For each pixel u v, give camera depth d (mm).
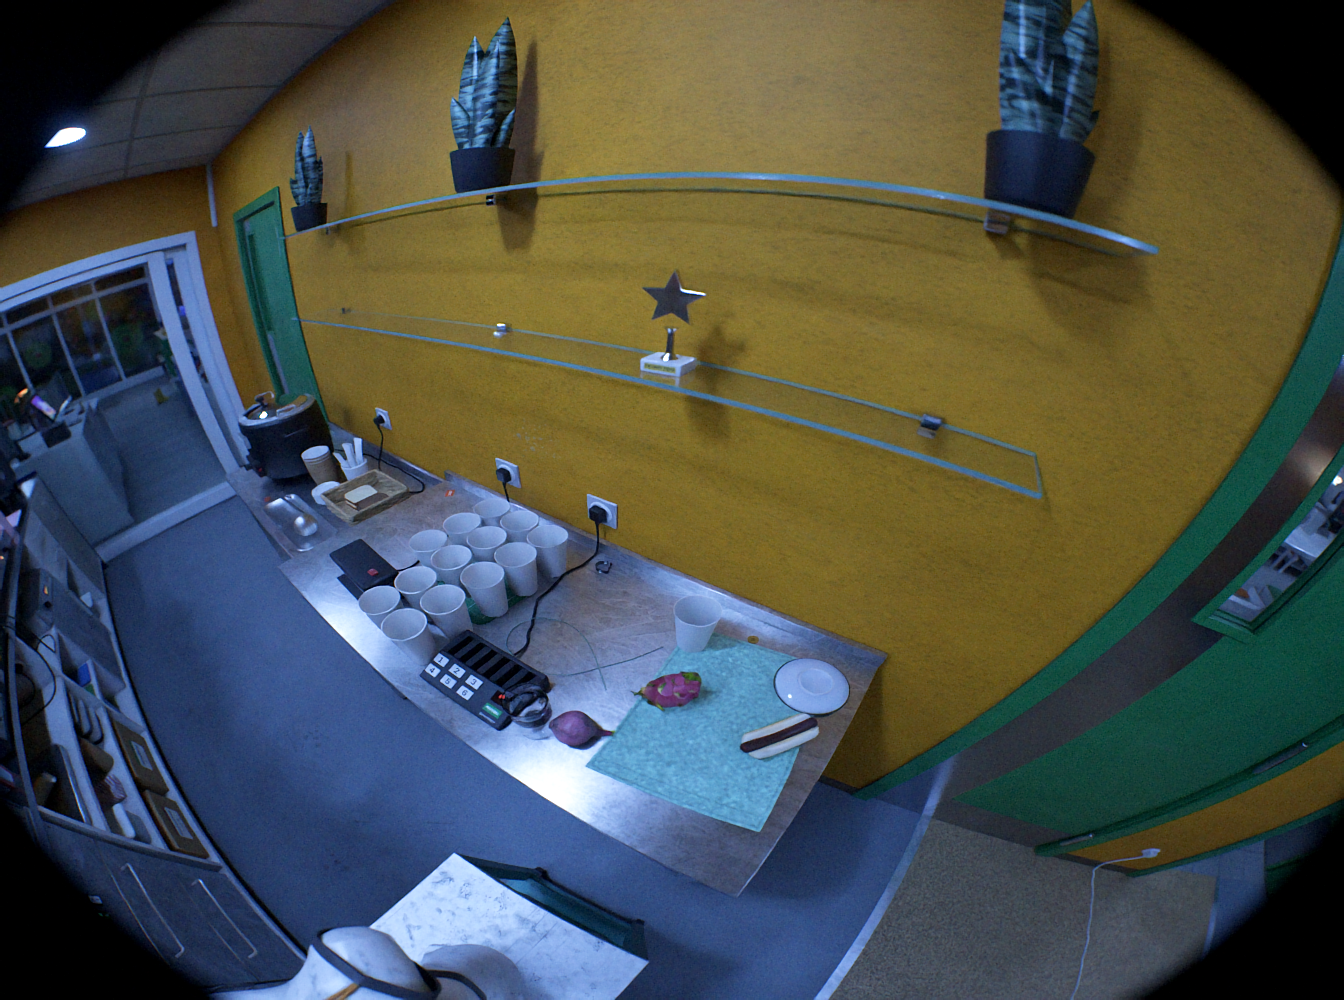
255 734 1291
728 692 855
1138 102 216
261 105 881
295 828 1013
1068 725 759
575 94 536
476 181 600
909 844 1176
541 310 864
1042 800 925
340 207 998
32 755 466
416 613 828
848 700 847
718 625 1012
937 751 995
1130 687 635
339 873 917
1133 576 545
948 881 1026
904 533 742
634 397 876
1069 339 450
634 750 735
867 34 313
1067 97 227
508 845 1145
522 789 1338
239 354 2256
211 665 1505
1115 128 257
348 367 1471
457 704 781
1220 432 382
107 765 693
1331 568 322
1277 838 655
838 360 638
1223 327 320
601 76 497
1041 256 411
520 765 689
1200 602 496
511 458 1207
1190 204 263
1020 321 473
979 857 1090
